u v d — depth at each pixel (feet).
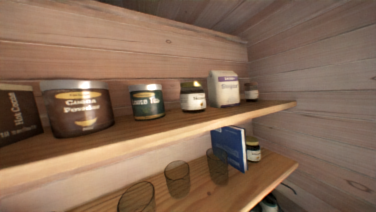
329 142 1.197
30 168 0.328
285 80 1.468
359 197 1.080
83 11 0.908
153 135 0.493
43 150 0.409
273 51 1.541
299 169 1.481
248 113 0.804
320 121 1.234
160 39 1.206
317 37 1.159
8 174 0.310
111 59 1.007
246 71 1.903
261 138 1.919
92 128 0.560
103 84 0.638
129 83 1.081
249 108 0.939
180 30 1.311
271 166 1.218
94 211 0.871
